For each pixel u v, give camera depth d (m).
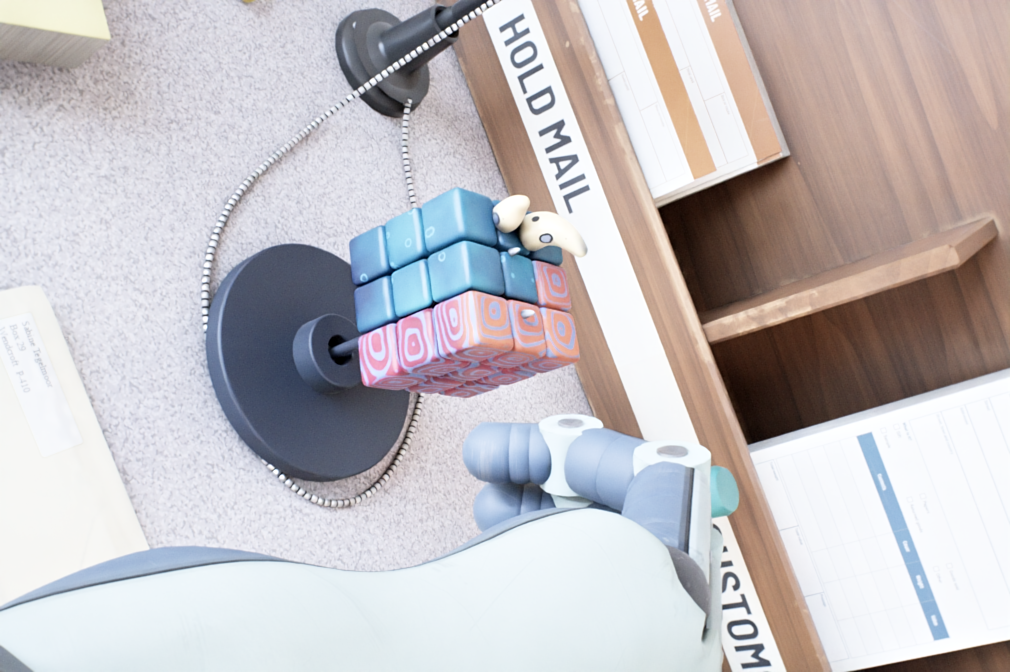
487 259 0.365
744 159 0.629
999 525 0.575
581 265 0.592
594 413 0.609
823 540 0.611
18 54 0.382
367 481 0.460
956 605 0.589
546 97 0.582
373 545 0.451
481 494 0.197
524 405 0.564
